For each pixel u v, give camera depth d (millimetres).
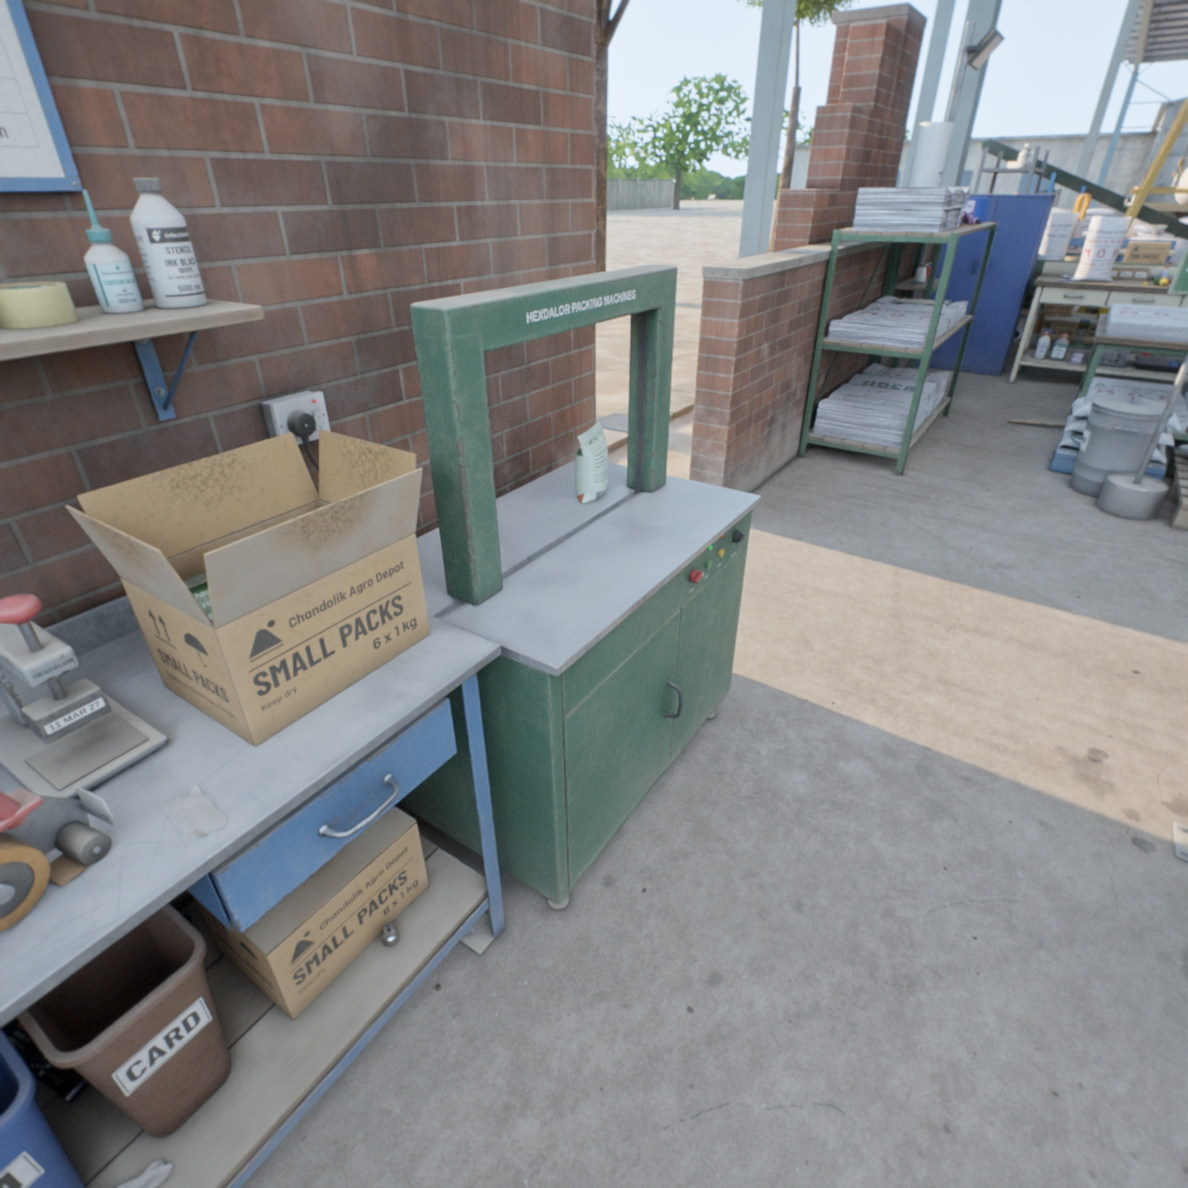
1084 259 5706
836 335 4210
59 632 1189
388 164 1478
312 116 1315
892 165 5287
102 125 1055
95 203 1075
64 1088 1203
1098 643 2695
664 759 1956
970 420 5274
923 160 4368
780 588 3079
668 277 1700
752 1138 1298
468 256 1736
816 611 2910
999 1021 1477
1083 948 1618
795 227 4278
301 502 1266
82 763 961
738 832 1914
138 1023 1014
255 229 1287
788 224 4293
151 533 1072
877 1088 1369
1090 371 4447
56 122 996
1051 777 2086
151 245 1021
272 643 995
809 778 2088
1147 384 5004
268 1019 1327
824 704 2386
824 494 4019
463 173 1650
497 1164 1265
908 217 3747
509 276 1877
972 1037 1450
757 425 3809
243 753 1011
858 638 2734
